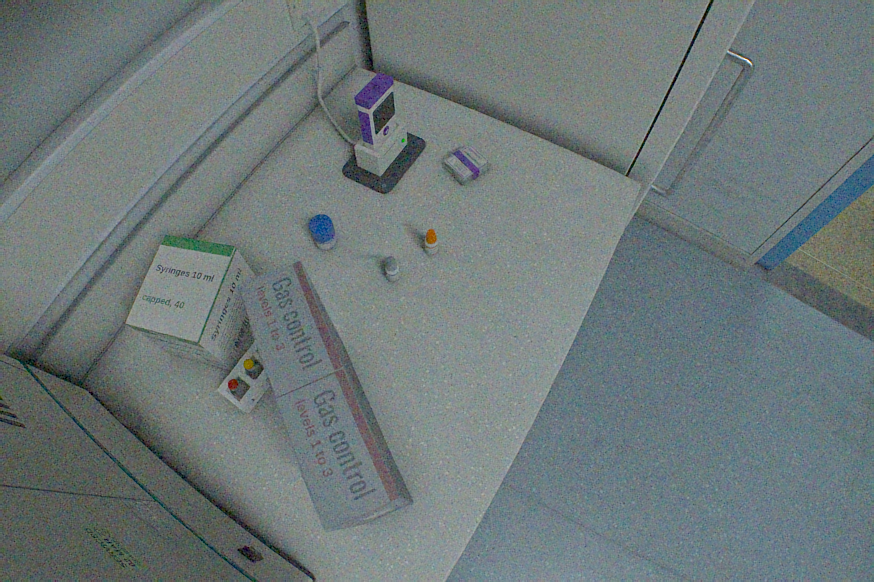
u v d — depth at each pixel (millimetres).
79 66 432
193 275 558
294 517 544
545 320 648
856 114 989
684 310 1605
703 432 1413
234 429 593
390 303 666
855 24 843
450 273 684
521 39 675
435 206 736
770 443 1379
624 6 542
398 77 890
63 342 566
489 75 769
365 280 683
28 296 465
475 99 833
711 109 1251
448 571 513
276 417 599
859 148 1048
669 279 1661
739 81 552
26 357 527
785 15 924
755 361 1508
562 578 1248
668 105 627
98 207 507
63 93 431
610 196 737
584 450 1412
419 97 845
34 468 281
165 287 552
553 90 723
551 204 732
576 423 1451
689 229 1672
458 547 525
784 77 1041
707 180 1463
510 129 804
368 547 527
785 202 1331
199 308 538
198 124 591
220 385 595
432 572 513
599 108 701
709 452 1383
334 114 833
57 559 208
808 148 1146
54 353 558
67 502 274
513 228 714
